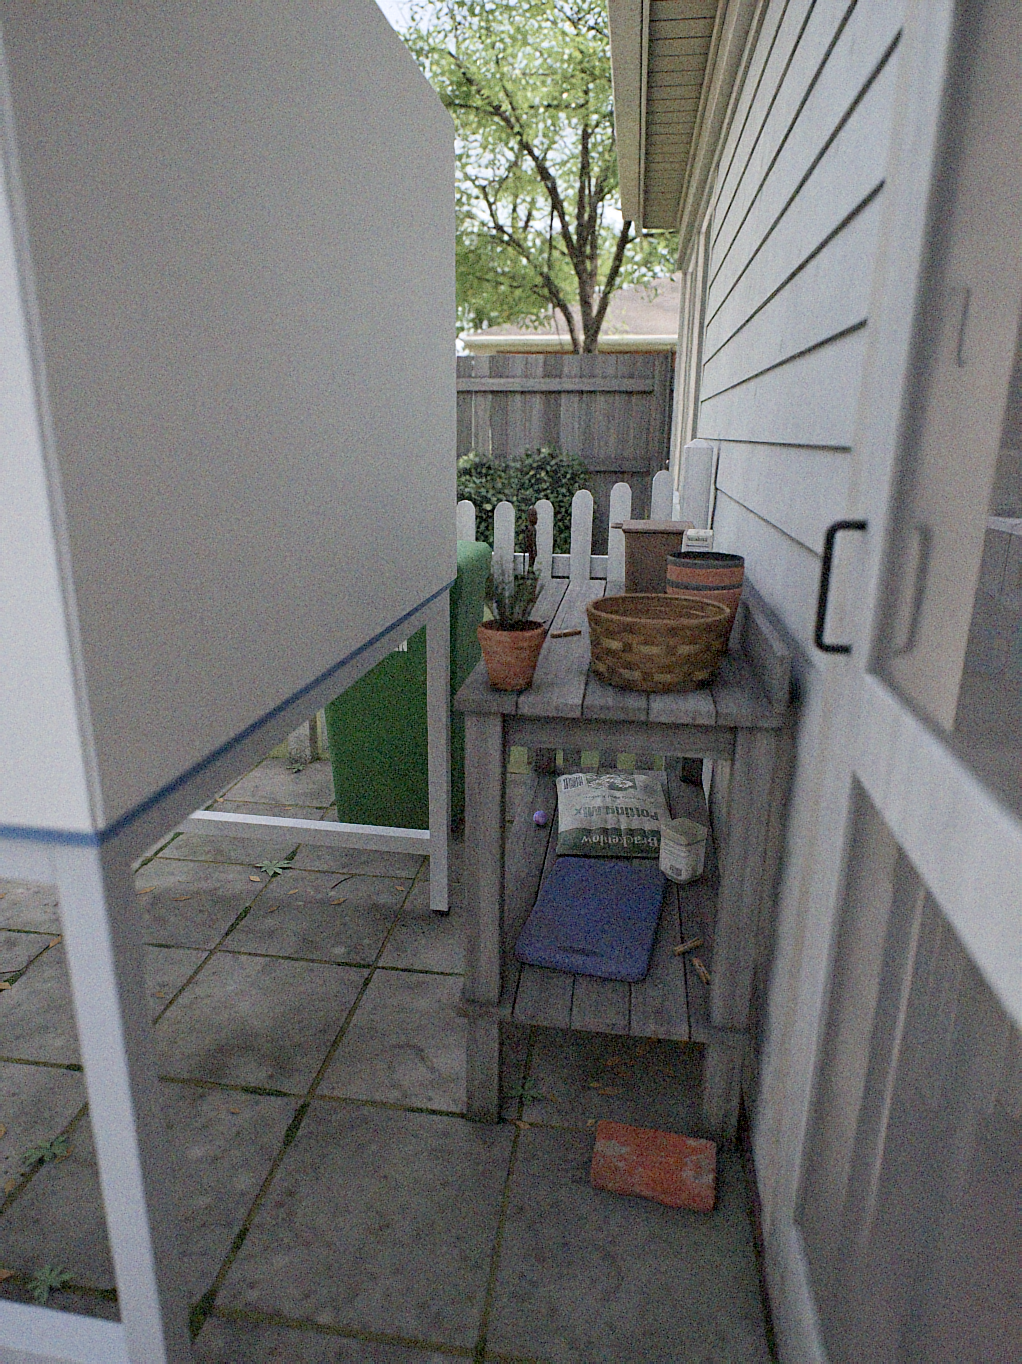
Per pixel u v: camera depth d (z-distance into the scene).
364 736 2.574
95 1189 1.430
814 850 1.144
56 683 0.705
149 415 0.776
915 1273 0.716
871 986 0.875
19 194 0.607
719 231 3.185
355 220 1.256
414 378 1.604
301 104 1.053
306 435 1.125
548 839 2.111
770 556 1.650
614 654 1.383
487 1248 1.334
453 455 1.948
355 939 2.141
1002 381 0.634
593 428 6.736
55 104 0.636
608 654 1.390
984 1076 0.605
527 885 1.893
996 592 0.626
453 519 1.984
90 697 0.716
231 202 0.899
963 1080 0.640
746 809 1.334
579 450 6.797
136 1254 0.896
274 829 2.269
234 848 2.601
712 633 1.356
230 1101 1.621
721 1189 1.441
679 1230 1.366
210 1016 1.855
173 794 0.883
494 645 1.332
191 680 0.874
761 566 1.744
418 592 1.719
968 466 0.691
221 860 2.528
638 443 6.716
